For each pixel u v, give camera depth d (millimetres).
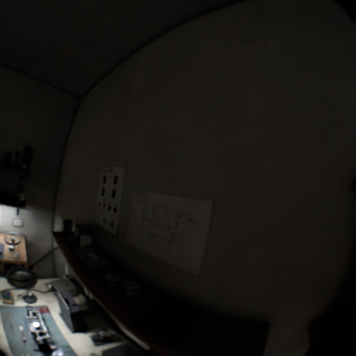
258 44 307
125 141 638
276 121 263
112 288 315
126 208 529
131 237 475
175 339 135
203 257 303
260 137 286
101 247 583
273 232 219
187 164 406
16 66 836
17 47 617
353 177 104
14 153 990
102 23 632
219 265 271
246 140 309
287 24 215
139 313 225
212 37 447
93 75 1172
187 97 464
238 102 339
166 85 553
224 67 387
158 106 551
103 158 739
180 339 135
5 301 195
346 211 104
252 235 247
